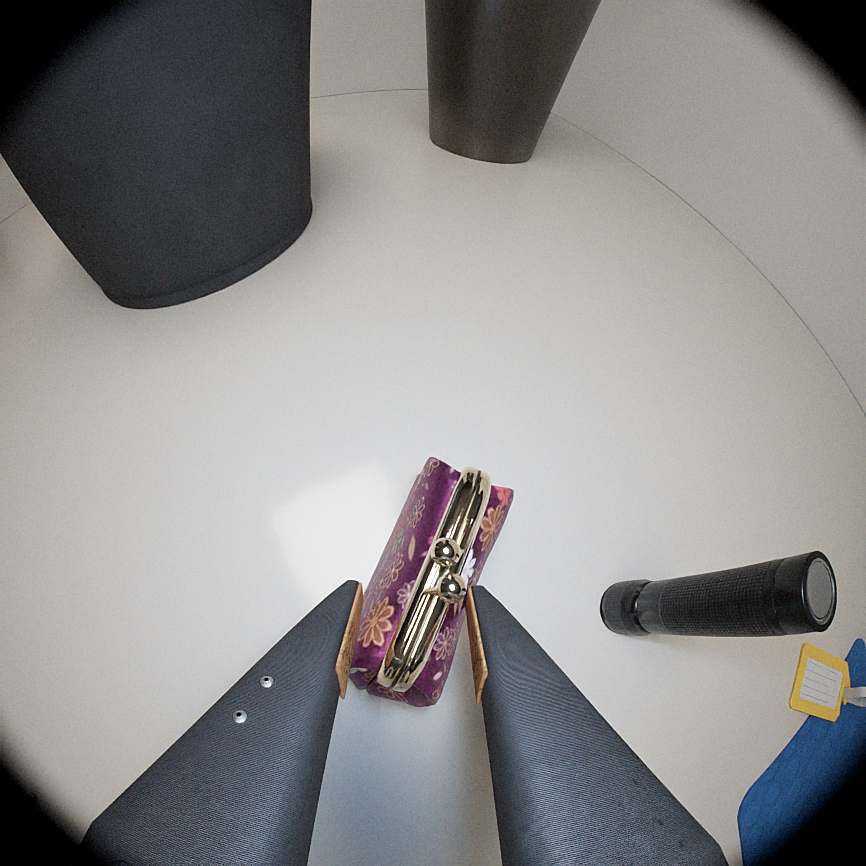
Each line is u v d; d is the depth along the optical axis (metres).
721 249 0.429
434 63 0.309
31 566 0.145
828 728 0.136
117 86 0.088
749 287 0.392
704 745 0.146
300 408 0.221
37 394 0.197
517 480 0.217
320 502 0.197
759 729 0.148
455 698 0.159
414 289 0.279
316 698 0.065
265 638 0.160
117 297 0.234
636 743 0.149
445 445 0.221
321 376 0.233
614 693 0.164
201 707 0.137
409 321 0.262
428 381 0.241
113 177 0.132
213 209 0.196
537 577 0.192
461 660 0.168
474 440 0.225
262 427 0.212
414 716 0.152
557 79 0.314
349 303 0.265
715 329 0.321
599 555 0.201
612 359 0.273
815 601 0.069
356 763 0.137
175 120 0.127
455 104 0.347
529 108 0.344
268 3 0.103
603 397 0.254
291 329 0.248
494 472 0.217
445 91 0.336
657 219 0.423
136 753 0.114
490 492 0.121
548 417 0.239
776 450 0.259
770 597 0.082
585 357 0.269
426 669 0.094
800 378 0.320
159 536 0.174
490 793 0.135
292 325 0.250
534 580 0.191
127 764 0.109
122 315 0.240
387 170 0.375
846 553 0.219
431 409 0.231
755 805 0.115
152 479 0.187
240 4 0.091
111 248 0.177
